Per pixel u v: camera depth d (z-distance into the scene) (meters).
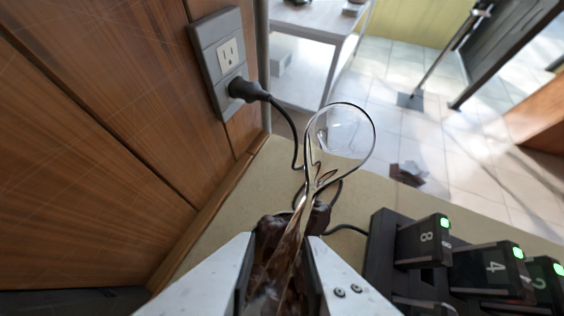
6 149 0.091
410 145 1.685
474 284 0.183
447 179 1.477
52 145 0.105
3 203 0.096
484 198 1.387
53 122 0.102
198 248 0.259
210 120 0.228
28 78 0.089
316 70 1.982
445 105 2.073
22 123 0.092
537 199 1.399
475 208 1.336
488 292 0.168
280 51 1.849
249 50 0.249
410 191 0.326
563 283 0.151
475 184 1.459
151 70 0.141
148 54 0.135
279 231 0.210
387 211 0.256
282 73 1.891
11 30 0.080
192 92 0.186
